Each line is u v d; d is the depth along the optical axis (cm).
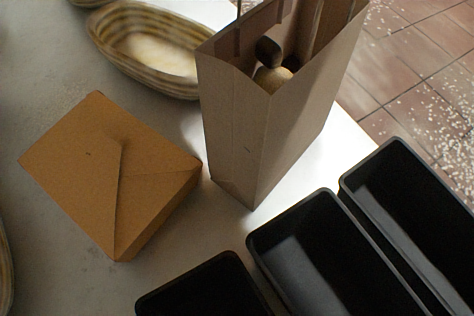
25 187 45.4
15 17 68.1
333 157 48.9
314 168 47.8
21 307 36.5
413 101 83.9
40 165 39.7
